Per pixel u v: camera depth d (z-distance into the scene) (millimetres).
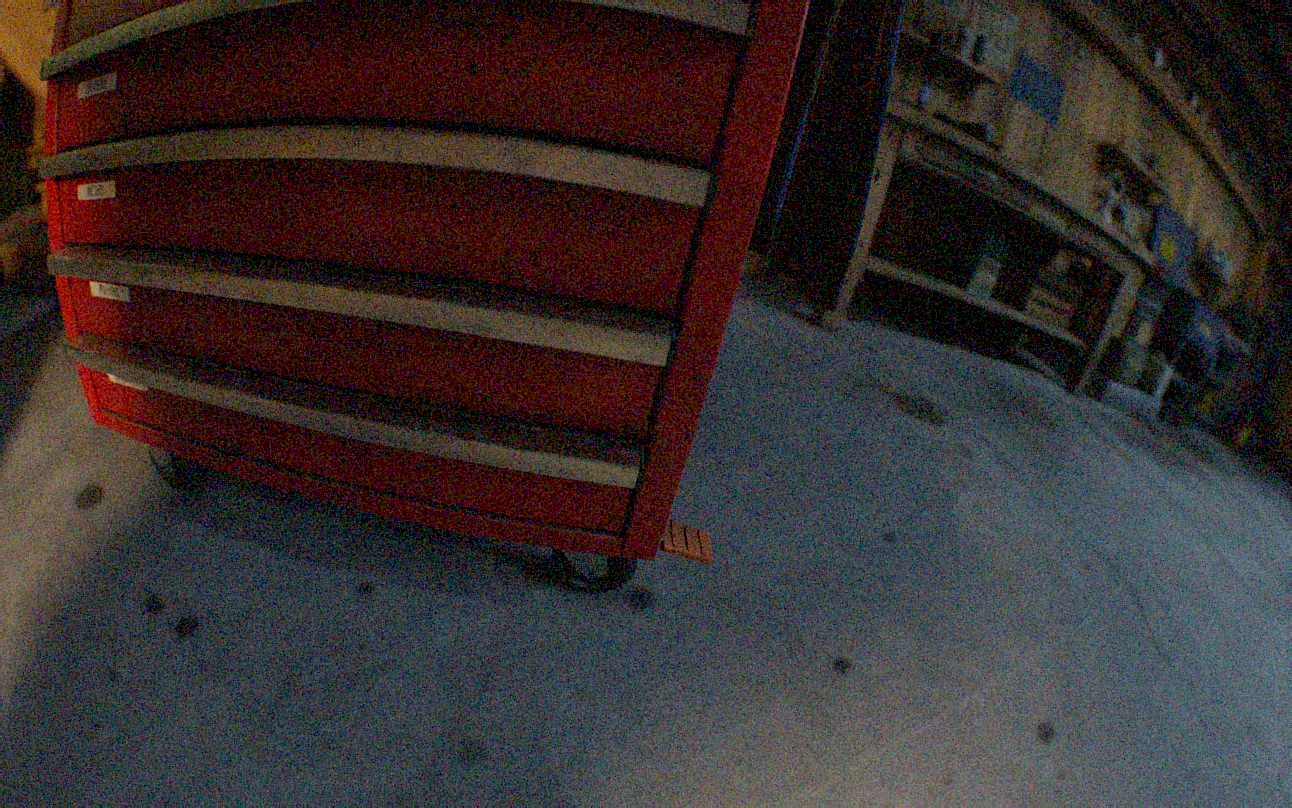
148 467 485
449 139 244
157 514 431
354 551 513
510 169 255
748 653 515
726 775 376
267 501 529
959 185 1783
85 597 280
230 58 217
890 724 437
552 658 465
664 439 378
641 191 265
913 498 865
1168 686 431
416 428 339
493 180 284
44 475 360
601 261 314
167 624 324
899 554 712
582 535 426
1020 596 646
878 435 1071
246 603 396
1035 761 369
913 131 1377
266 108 242
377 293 286
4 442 341
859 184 359
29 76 480
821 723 438
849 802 351
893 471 941
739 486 803
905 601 620
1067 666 506
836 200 388
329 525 534
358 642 413
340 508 564
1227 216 1994
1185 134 1757
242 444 376
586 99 263
